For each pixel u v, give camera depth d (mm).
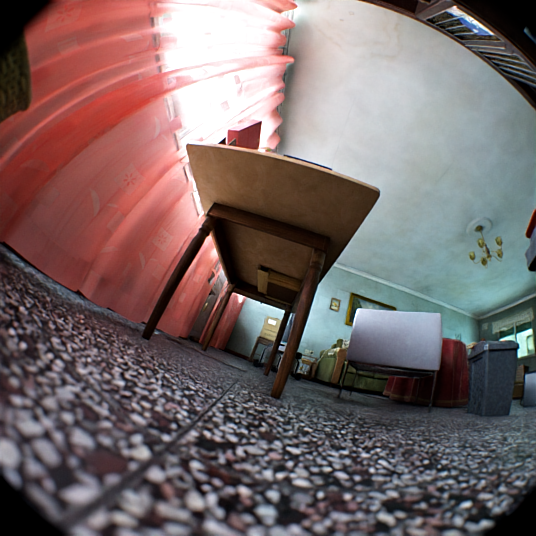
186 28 366
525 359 1764
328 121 1872
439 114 1222
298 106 1821
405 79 1109
